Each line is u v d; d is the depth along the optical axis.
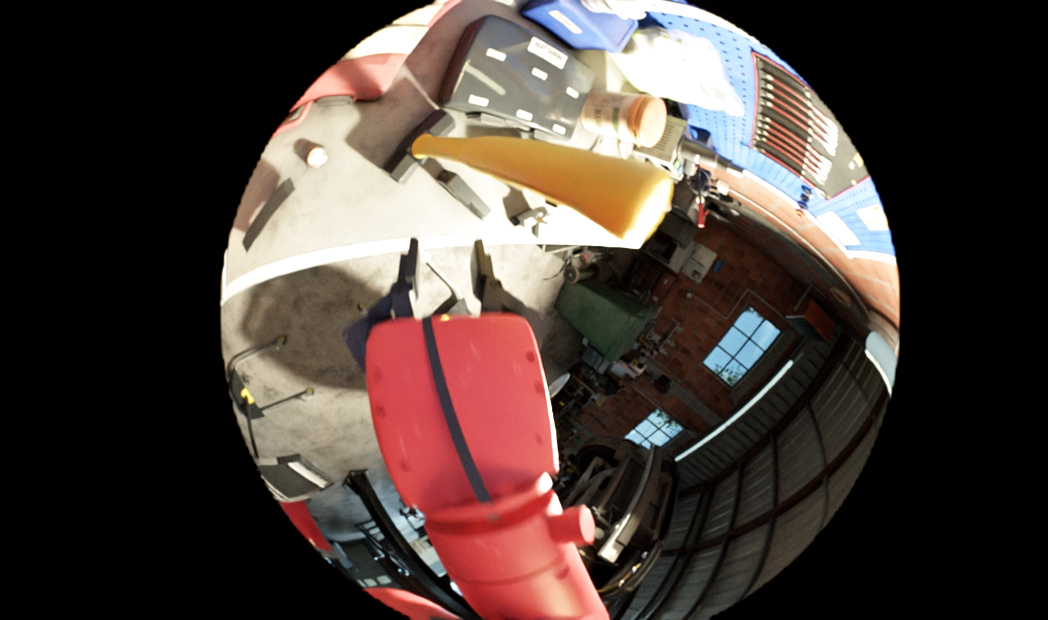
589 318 2.553
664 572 2.371
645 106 0.306
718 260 3.324
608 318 2.388
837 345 2.012
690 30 0.133
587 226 0.749
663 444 5.097
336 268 0.807
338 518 1.491
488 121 0.262
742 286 3.267
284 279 0.551
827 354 2.283
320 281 0.754
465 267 1.536
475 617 0.683
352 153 0.176
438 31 0.102
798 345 2.606
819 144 0.186
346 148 0.163
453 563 0.051
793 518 1.000
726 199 1.533
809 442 1.863
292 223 0.152
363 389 1.326
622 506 1.300
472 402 0.098
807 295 2.442
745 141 0.513
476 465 0.083
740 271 3.232
